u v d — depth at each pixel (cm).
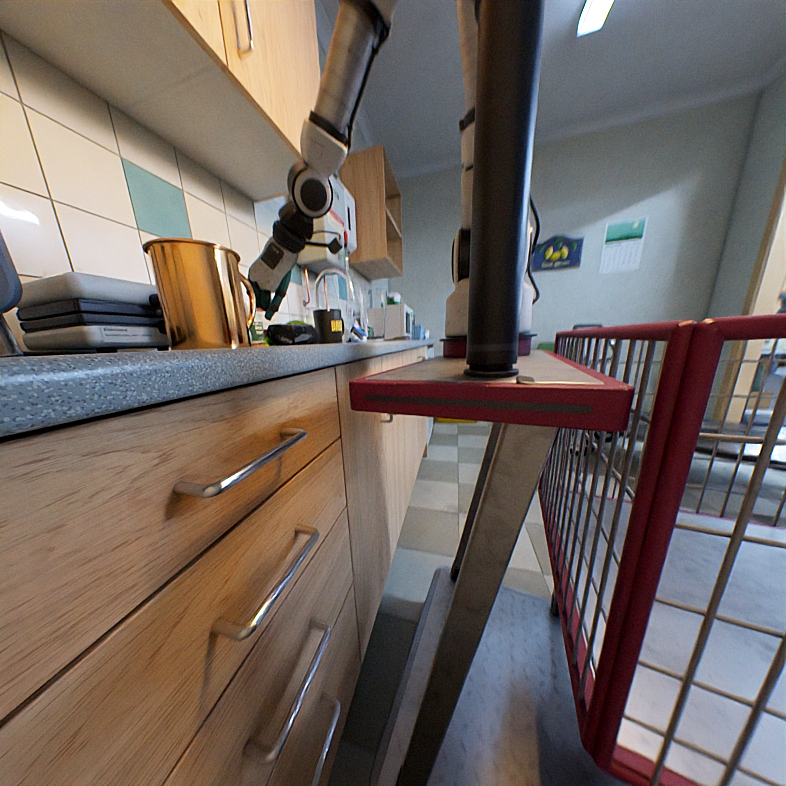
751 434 145.2
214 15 48.9
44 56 49.5
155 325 43.3
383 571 80.7
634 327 21.3
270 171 85.1
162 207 70.5
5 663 12.2
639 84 190.1
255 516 27.6
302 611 36.8
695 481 154.3
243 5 55.3
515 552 110.8
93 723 15.3
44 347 39.5
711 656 30.6
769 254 185.6
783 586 38.3
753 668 29.4
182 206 75.6
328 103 38.4
